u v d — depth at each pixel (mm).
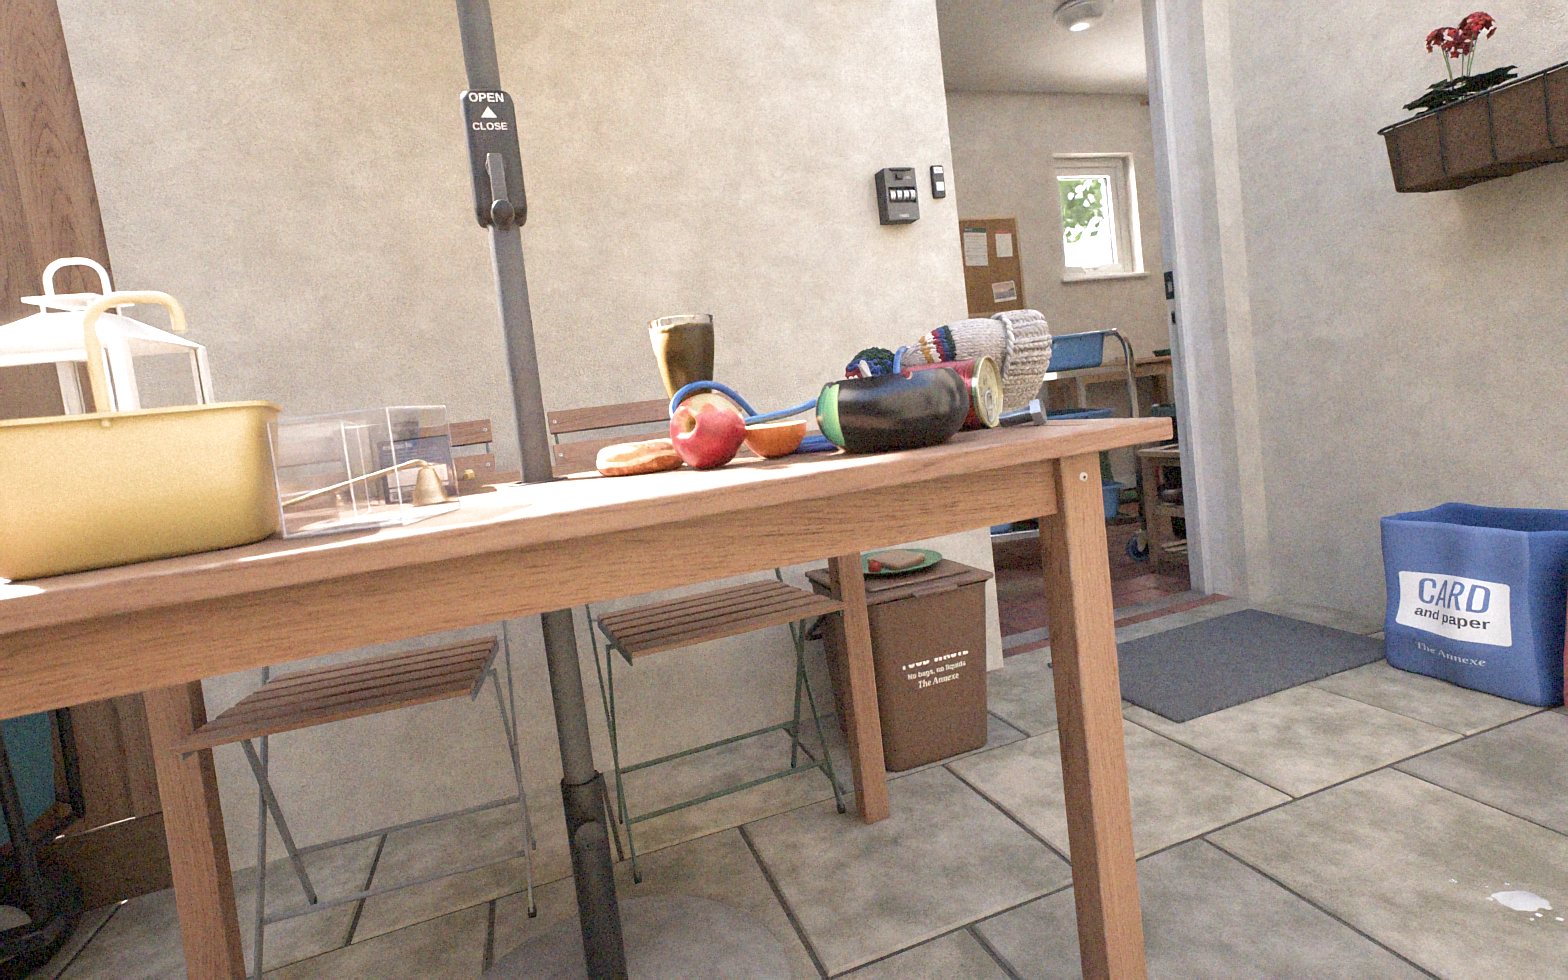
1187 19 2410
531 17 1719
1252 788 1424
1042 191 4553
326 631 586
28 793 1306
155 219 1500
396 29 1630
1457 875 1151
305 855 1592
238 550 580
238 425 593
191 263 1520
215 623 562
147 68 1492
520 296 929
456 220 1677
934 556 1792
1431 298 1975
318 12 1583
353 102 1607
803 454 880
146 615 549
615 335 1796
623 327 1802
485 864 1305
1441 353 1970
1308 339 2284
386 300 1635
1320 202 2200
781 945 1158
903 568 1743
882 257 2018
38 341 738
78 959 1357
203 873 1103
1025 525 3230
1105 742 820
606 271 1786
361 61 1610
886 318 2026
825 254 1965
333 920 1358
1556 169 1729
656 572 669
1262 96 2320
